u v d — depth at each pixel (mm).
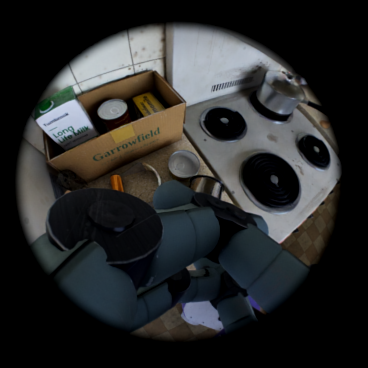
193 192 50
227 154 451
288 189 401
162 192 50
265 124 514
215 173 432
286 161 447
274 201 383
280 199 385
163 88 375
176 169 367
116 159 363
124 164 399
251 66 483
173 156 383
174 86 422
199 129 485
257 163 441
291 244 1187
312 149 464
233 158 446
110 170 387
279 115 508
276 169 421
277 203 380
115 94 376
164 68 402
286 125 522
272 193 405
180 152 389
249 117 523
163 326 917
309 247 1176
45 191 254
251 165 422
